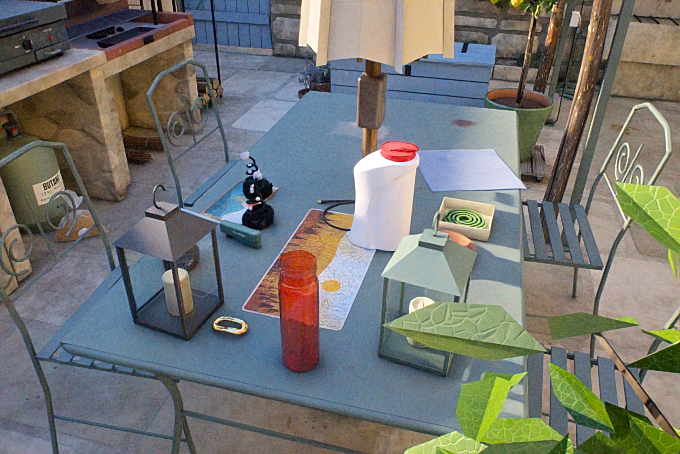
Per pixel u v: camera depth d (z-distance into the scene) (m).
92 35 3.173
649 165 3.550
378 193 1.261
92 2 3.274
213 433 1.760
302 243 1.359
